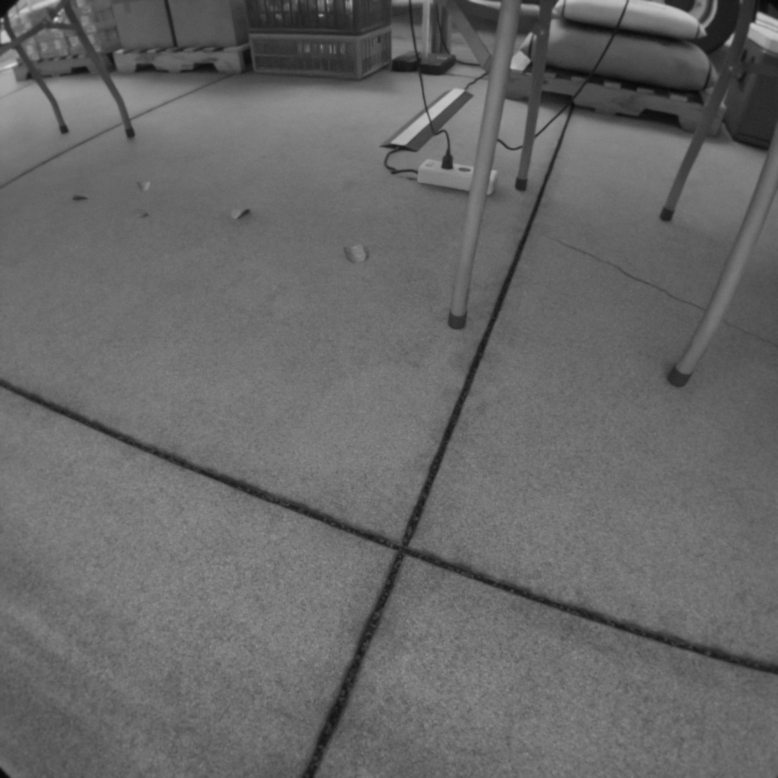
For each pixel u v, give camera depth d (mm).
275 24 1980
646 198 1246
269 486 634
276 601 531
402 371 784
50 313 897
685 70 1550
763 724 423
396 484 637
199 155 1446
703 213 1200
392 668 484
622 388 758
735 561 555
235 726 442
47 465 651
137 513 604
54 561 553
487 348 823
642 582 542
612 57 1619
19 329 865
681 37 1528
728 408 729
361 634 509
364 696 465
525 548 575
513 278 969
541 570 556
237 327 860
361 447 678
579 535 586
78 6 2211
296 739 436
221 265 1001
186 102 1890
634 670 476
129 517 599
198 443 682
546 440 687
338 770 418
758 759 398
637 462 660
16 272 1007
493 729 443
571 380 770
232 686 468
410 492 628
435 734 440
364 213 1158
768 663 470
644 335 849
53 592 526
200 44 2210
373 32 2005
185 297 924
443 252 1035
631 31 1636
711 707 443
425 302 912
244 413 721
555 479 642
